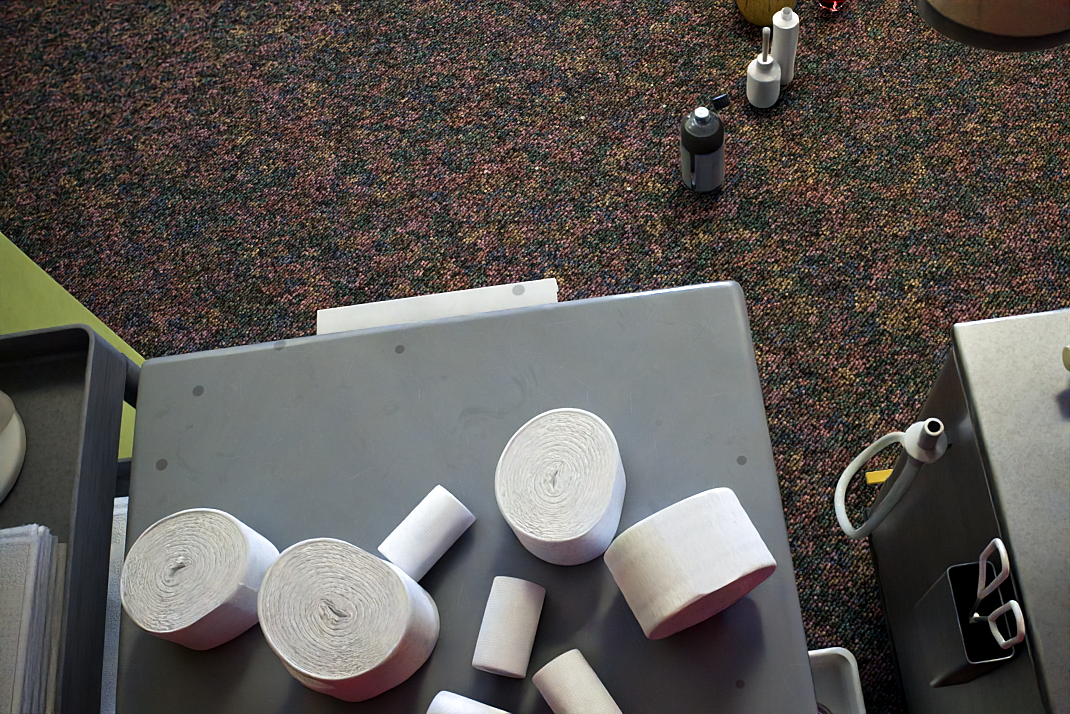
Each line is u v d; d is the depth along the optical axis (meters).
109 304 2.055
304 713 0.829
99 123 2.259
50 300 1.457
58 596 0.910
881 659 1.695
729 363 0.942
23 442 0.990
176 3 2.404
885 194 2.071
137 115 2.261
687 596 0.756
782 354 1.935
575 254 2.046
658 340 0.955
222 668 0.847
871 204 2.062
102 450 0.974
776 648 0.835
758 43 2.250
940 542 1.213
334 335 0.976
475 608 0.860
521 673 0.806
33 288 1.415
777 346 1.942
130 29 2.378
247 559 0.809
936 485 1.199
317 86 2.263
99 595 0.930
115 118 2.262
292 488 0.912
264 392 0.953
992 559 1.015
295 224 2.111
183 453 0.931
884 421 1.869
